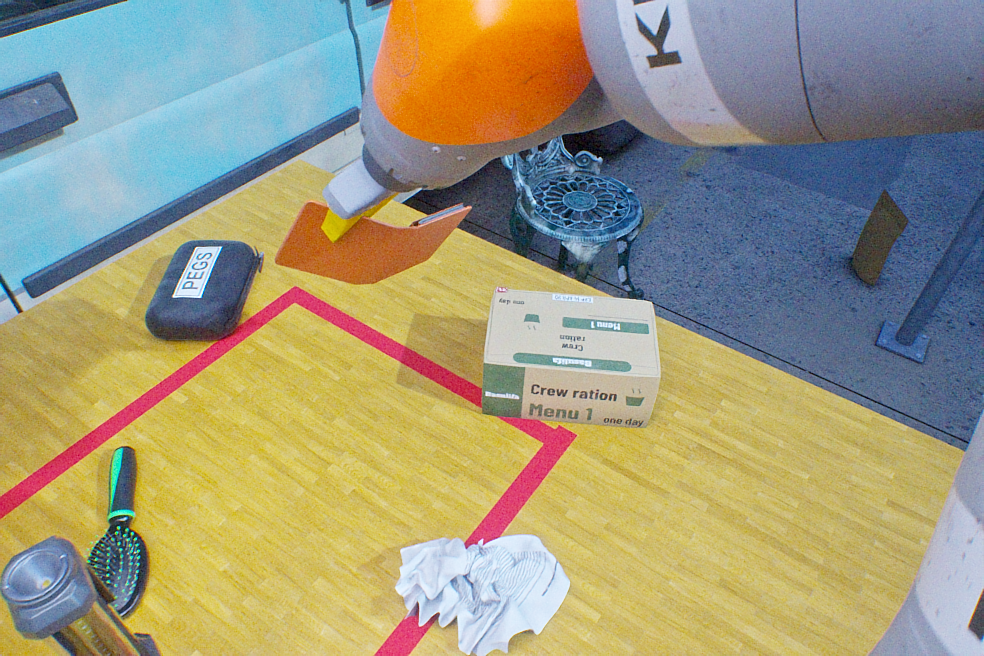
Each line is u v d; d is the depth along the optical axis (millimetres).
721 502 853
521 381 884
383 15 1578
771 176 3106
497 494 849
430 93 400
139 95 1178
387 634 720
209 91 1282
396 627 725
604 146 3033
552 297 964
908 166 3227
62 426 895
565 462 888
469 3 355
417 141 452
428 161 470
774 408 969
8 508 806
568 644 720
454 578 752
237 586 750
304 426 912
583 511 836
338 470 864
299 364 992
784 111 249
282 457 875
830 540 821
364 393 958
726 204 2922
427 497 842
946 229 2856
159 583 749
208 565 766
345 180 545
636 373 865
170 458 867
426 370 994
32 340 1004
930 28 211
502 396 907
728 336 2334
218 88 1295
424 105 413
